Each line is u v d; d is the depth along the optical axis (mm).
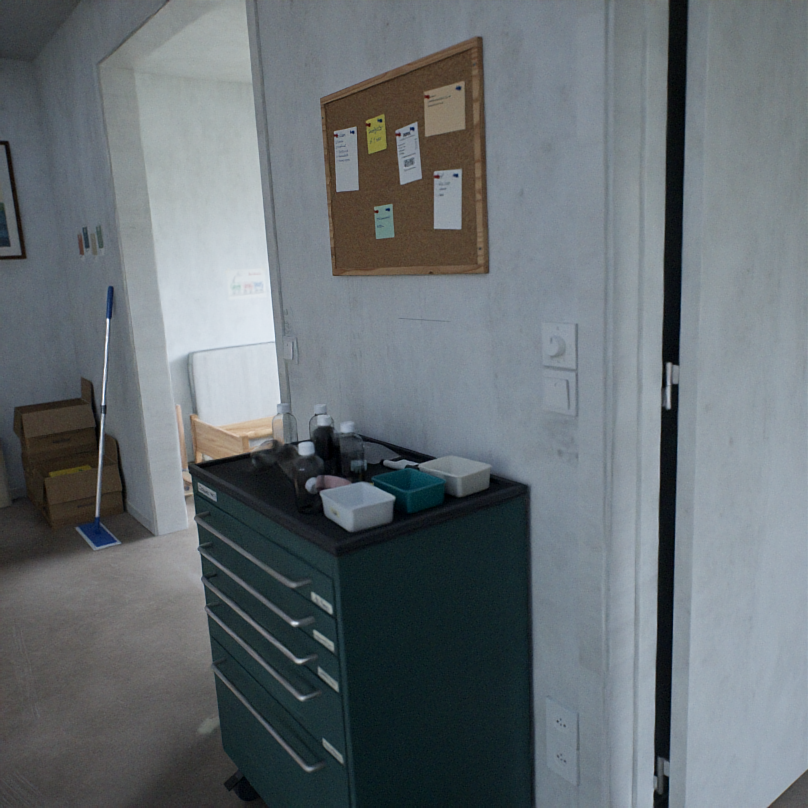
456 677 1429
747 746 1658
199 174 4967
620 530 1360
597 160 1221
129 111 3423
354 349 1953
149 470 3710
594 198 1238
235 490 1536
